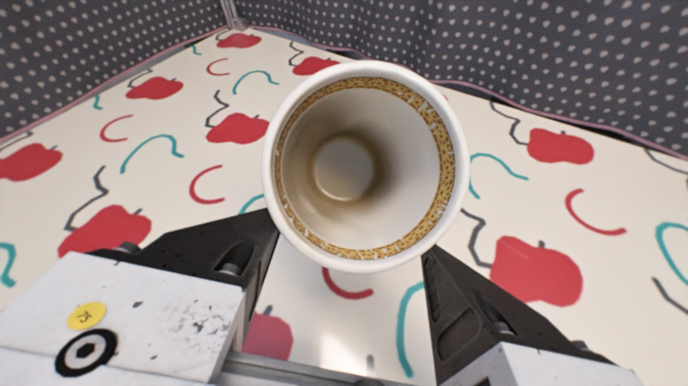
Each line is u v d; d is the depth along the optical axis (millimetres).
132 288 59
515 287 217
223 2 479
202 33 486
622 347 191
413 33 371
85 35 361
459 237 244
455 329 94
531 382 66
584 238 241
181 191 280
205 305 60
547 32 289
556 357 73
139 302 58
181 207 268
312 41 462
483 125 335
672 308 205
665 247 235
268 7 474
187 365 51
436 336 102
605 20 255
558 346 79
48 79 340
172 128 341
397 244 120
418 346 193
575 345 82
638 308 206
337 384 69
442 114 107
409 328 200
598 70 286
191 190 281
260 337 198
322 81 100
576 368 72
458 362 87
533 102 338
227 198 274
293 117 110
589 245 237
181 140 327
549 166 293
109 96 385
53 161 309
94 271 60
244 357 68
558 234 244
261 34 495
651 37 251
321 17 422
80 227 256
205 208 267
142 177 293
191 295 61
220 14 494
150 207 269
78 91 372
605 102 304
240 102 371
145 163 305
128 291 59
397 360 188
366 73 103
